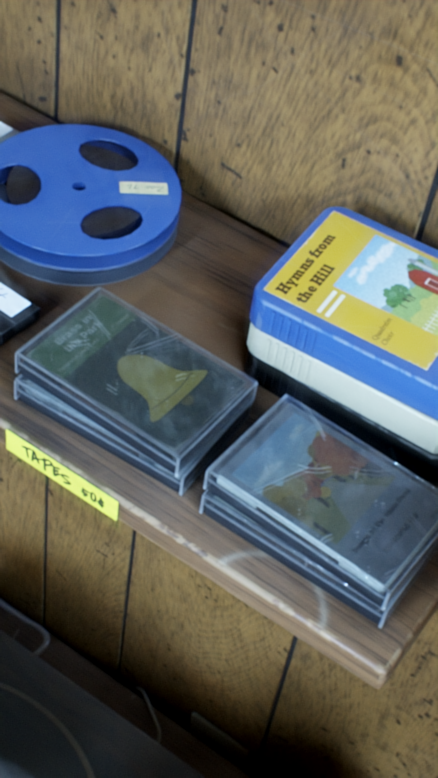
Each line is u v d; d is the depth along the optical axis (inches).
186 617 45.70
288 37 28.00
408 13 25.87
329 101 28.36
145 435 25.22
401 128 27.63
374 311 26.33
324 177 29.74
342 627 24.07
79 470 25.89
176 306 29.49
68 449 26.21
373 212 29.49
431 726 40.50
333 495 24.60
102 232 29.55
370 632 24.07
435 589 24.92
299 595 24.45
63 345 26.46
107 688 48.46
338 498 24.56
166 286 29.91
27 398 26.71
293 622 24.30
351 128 28.44
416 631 24.28
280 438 25.43
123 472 25.98
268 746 47.73
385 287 26.88
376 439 26.78
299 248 27.42
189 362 26.56
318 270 27.00
